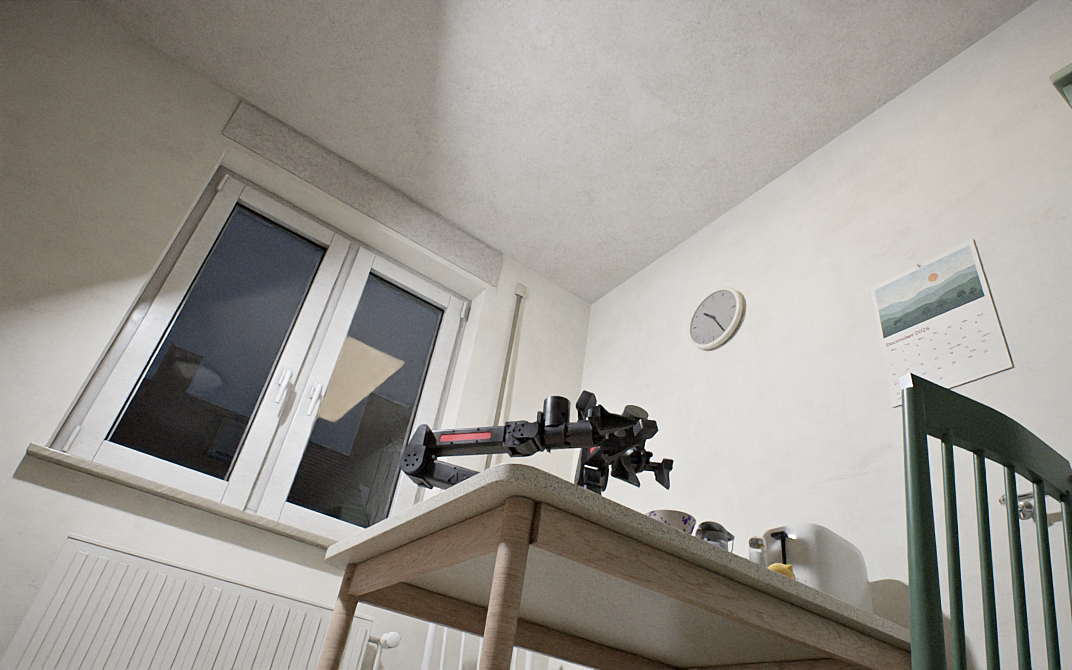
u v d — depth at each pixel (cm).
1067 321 154.5
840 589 145.0
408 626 226.6
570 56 236.0
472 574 144.3
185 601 183.4
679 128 254.1
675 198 282.6
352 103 265.2
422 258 298.3
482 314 301.8
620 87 243.3
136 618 175.5
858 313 204.6
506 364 295.7
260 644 190.1
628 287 325.2
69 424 202.8
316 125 276.8
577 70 240.0
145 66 250.7
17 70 222.2
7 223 202.5
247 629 189.6
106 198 223.0
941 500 160.3
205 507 200.3
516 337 308.6
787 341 223.7
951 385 170.0
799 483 195.4
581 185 283.8
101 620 170.8
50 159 217.3
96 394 210.2
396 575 129.5
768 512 199.9
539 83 246.5
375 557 142.5
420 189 298.4
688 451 240.0
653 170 272.1
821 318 215.9
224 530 204.8
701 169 268.4
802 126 246.2
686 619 150.7
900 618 156.3
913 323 186.7
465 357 293.1
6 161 209.2
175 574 184.5
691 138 257.0
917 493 81.3
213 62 258.3
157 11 243.6
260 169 266.9
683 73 235.4
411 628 227.0
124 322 223.3
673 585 113.4
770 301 238.9
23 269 200.2
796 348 219.1
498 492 103.7
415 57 244.6
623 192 283.8
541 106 254.4
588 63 237.2
